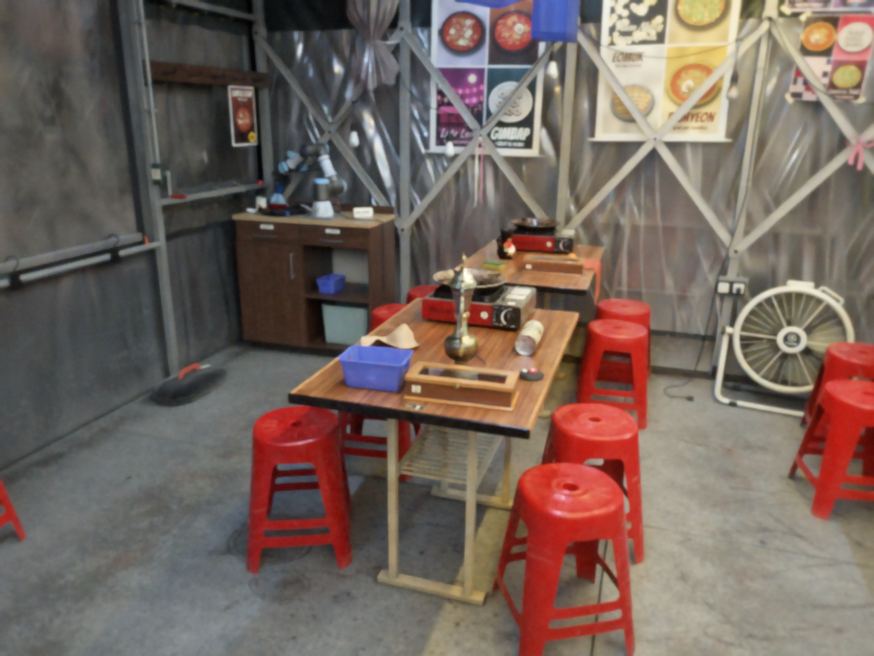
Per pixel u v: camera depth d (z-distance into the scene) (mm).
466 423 1655
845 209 4746
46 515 2527
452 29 3856
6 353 2792
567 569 2260
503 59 3813
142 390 3589
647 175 5085
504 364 2021
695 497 2696
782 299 3402
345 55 4398
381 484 2764
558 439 2256
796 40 4555
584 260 3165
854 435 2473
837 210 4763
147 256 3526
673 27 3510
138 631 1970
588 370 3277
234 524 2485
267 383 3776
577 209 5314
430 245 4571
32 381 2932
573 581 2202
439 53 3906
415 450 2213
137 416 3351
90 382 3238
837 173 4700
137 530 2443
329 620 2021
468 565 2061
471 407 1723
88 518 2511
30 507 2576
